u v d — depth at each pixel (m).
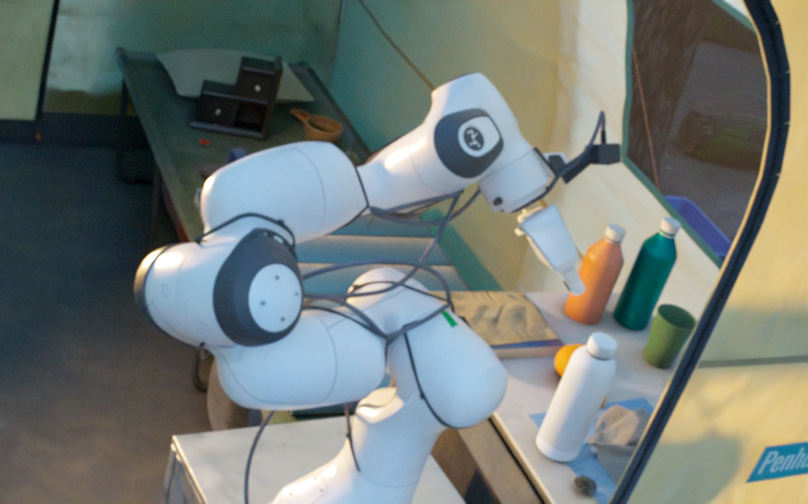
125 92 3.709
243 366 1.267
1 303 3.169
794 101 1.048
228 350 1.266
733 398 1.278
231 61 3.665
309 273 1.305
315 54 4.187
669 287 2.422
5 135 3.893
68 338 3.129
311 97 3.738
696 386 1.228
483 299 2.148
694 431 1.276
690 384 1.224
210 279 1.194
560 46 2.733
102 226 3.640
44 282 3.309
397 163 1.515
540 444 1.806
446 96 1.525
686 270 2.344
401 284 1.460
